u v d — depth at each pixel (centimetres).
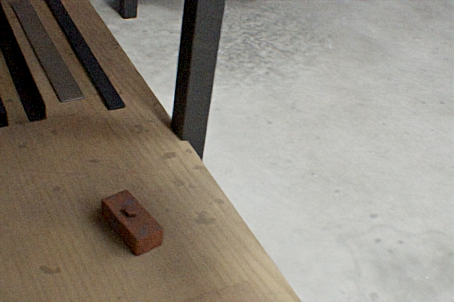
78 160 84.8
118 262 72.0
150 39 142.5
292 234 100.3
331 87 136.4
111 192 80.8
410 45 158.2
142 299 68.4
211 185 84.4
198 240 76.4
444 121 132.2
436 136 127.3
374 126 127.0
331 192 109.4
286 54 145.1
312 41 151.9
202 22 79.5
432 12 177.7
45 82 98.1
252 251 76.1
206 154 113.1
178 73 86.9
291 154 116.2
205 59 83.5
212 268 73.2
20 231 73.5
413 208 108.8
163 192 82.1
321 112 128.3
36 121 90.1
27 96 94.1
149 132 91.5
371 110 131.5
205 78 85.6
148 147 88.8
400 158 119.7
